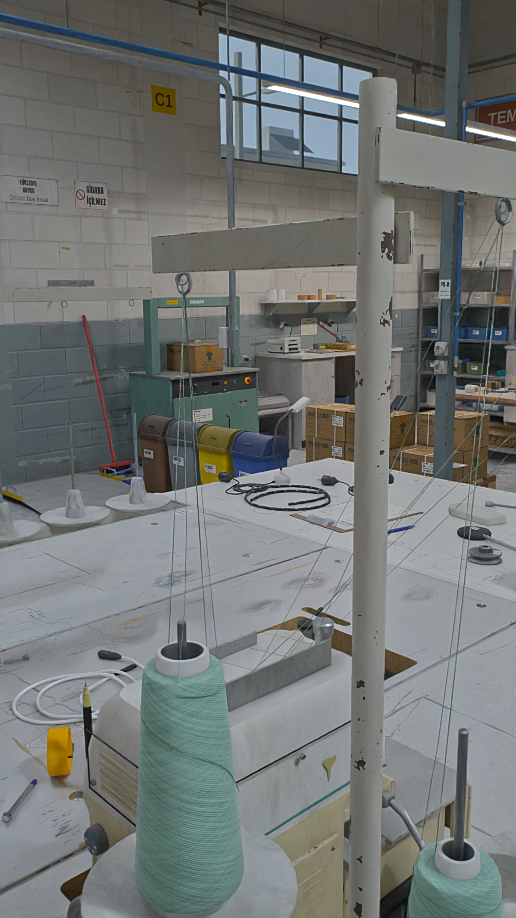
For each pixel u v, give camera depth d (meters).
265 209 7.507
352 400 8.144
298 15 7.434
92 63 6.144
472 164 0.371
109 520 1.659
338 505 2.471
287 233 0.401
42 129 5.956
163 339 6.940
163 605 1.678
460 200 4.270
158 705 0.491
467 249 9.154
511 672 1.369
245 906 0.526
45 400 6.280
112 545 2.081
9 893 0.878
